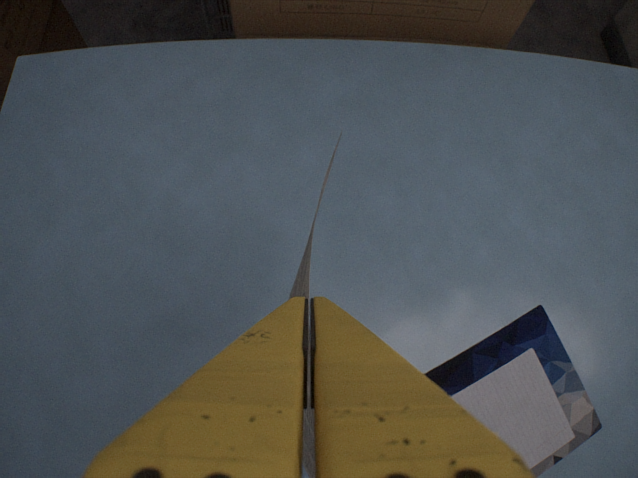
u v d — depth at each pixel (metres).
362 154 0.654
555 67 0.725
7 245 0.589
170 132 0.651
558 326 0.592
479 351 0.578
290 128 0.661
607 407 0.560
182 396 0.085
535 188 0.652
